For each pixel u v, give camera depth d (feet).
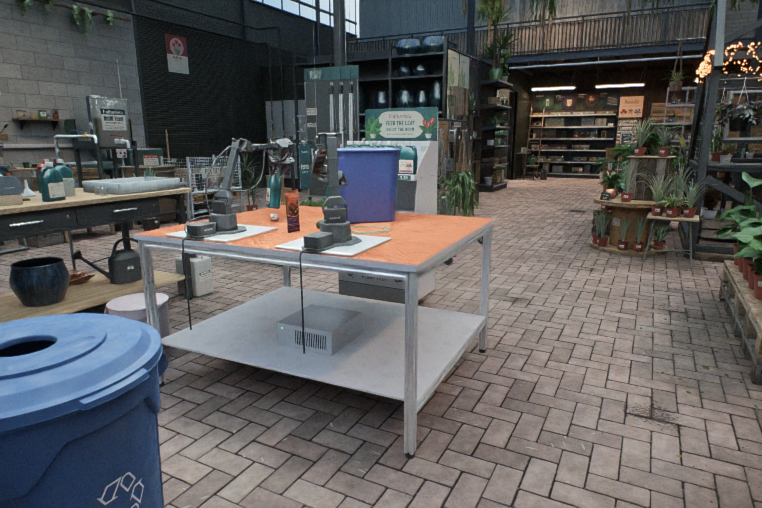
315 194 26.521
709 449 6.677
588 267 15.993
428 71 32.706
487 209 28.946
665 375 8.731
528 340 10.252
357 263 6.159
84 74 27.873
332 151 6.728
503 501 5.711
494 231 22.162
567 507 5.625
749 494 5.823
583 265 16.242
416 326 6.120
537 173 50.540
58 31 26.455
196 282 12.921
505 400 7.922
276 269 15.817
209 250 7.209
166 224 24.101
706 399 7.931
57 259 10.849
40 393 3.297
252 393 8.150
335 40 24.243
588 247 18.912
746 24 35.904
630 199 17.637
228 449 6.678
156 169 23.100
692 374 8.764
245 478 6.108
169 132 33.124
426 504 5.668
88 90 28.159
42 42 25.832
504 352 9.675
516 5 44.697
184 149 34.321
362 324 9.038
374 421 7.329
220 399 7.951
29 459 3.268
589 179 49.549
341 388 8.298
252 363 7.487
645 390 8.213
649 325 11.055
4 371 3.461
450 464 6.367
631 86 48.471
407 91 33.298
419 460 6.443
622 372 8.843
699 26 38.960
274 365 7.414
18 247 19.098
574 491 5.872
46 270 10.193
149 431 4.171
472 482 6.029
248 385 8.402
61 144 27.031
